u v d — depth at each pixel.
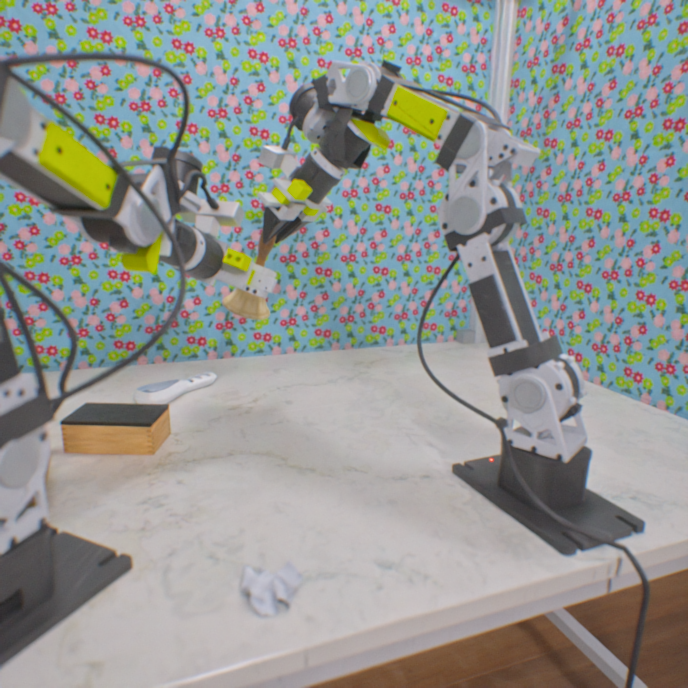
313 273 1.313
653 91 0.984
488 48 1.341
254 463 0.759
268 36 1.149
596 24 1.091
